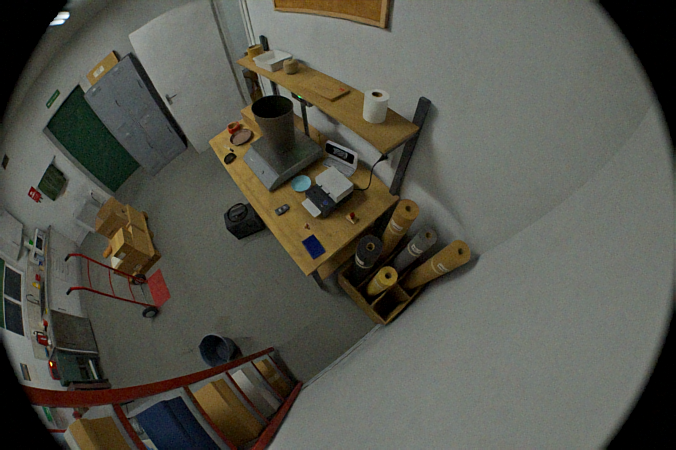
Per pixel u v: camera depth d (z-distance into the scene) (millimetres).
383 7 444
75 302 1432
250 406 789
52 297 955
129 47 1104
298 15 729
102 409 177
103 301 1735
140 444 173
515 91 369
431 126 728
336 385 951
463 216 891
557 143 344
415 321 983
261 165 1233
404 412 359
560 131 315
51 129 763
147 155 2200
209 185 2365
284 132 1058
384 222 1611
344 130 1227
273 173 1191
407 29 481
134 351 1529
